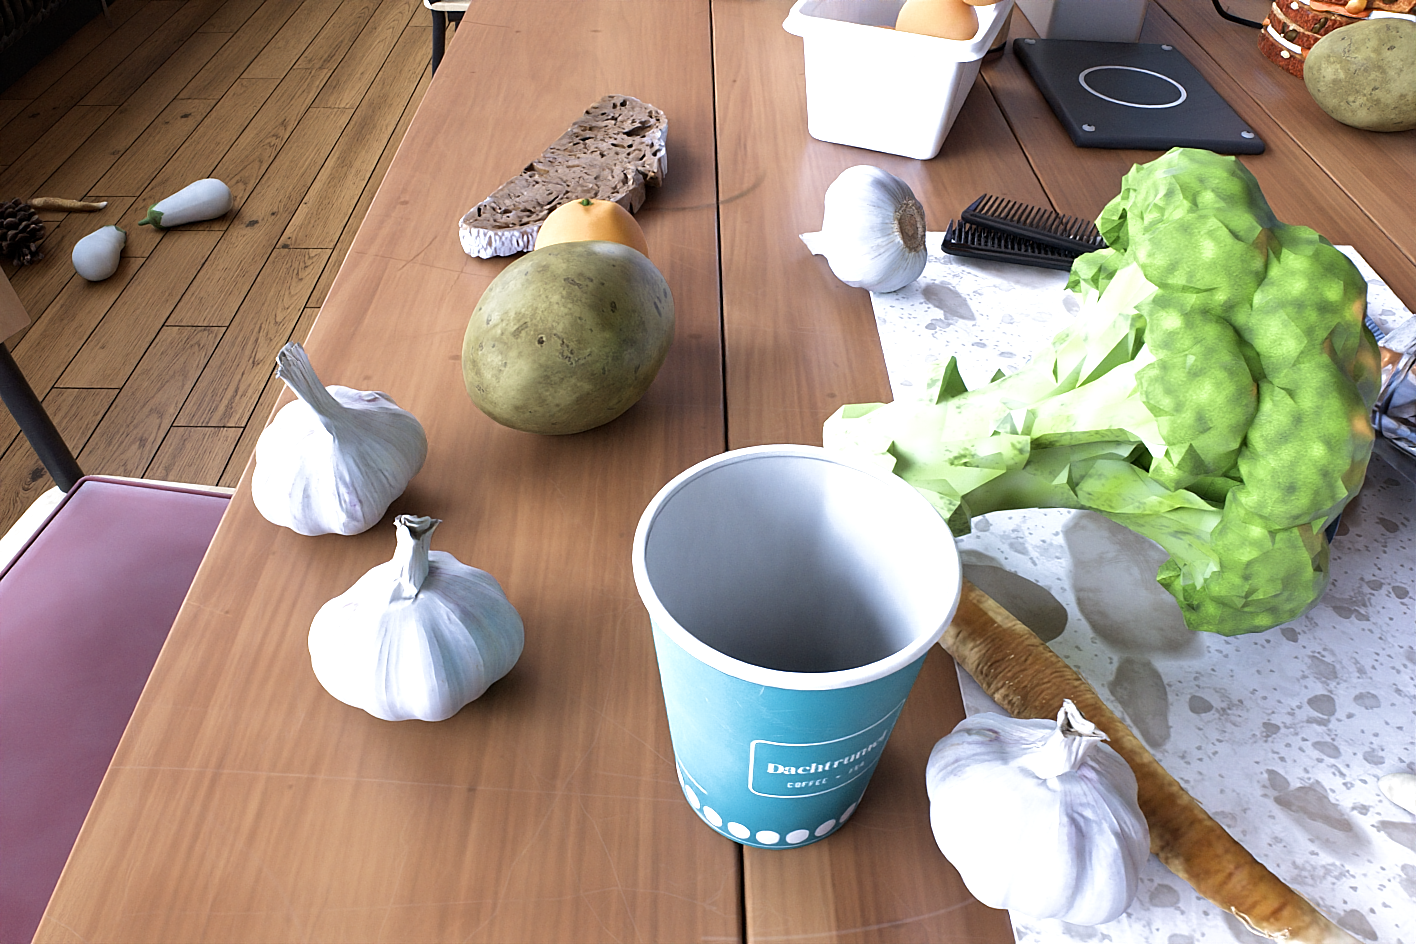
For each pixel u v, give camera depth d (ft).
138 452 5.001
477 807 0.999
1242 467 0.957
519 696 1.096
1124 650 1.155
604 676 1.119
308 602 1.180
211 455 5.002
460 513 1.295
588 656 1.138
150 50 8.844
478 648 1.002
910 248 1.596
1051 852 0.835
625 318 1.297
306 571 1.215
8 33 7.627
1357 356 0.978
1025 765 0.874
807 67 2.016
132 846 0.953
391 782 1.015
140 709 1.065
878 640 0.997
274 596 1.185
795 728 0.806
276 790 1.003
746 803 0.915
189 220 6.558
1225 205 0.961
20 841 1.891
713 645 1.050
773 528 0.989
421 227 1.813
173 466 4.936
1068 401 1.047
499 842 0.973
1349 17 2.390
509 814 0.995
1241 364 0.926
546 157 1.932
